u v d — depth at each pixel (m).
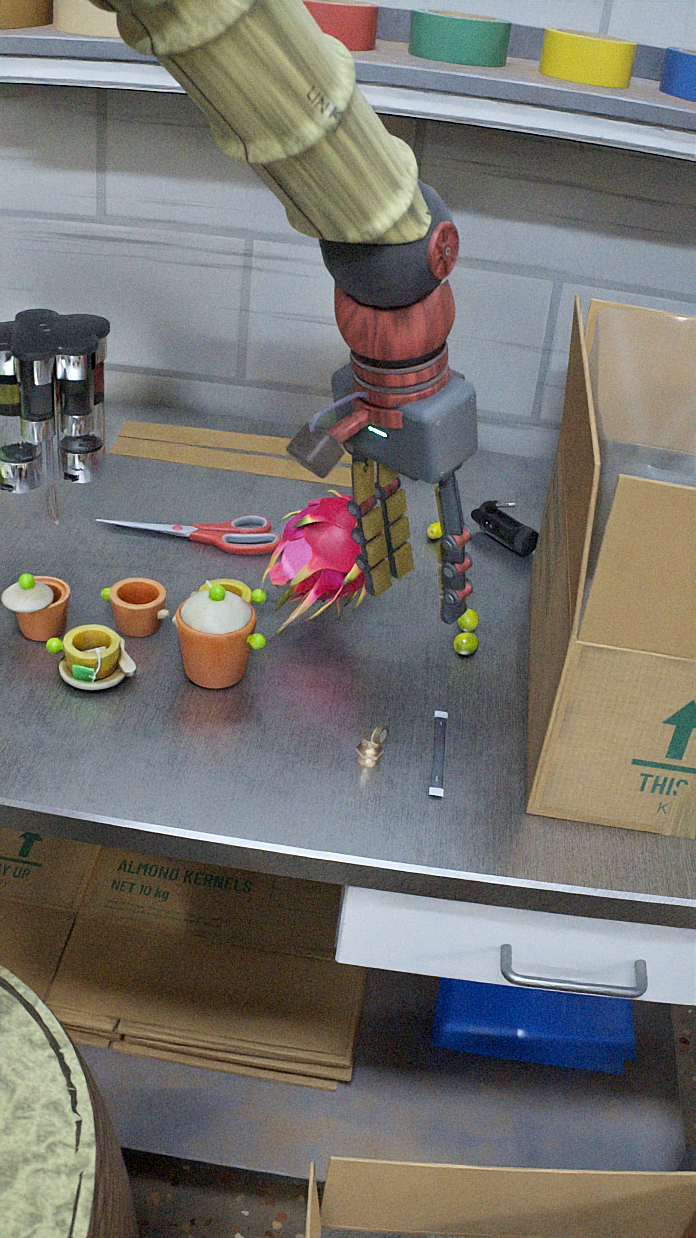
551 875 0.878
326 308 1.453
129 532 1.246
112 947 1.389
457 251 0.650
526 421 1.514
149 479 1.353
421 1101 1.315
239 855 0.884
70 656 0.997
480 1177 0.981
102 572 1.174
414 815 0.921
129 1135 1.233
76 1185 0.533
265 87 0.476
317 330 1.472
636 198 1.328
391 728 1.012
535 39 1.209
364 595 1.110
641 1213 1.022
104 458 1.232
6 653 1.042
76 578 1.160
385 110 1.067
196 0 0.421
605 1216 1.026
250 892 1.494
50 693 1.001
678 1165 1.260
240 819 0.897
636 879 0.882
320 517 1.079
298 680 1.056
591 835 0.920
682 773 0.888
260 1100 1.295
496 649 1.130
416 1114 1.299
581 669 0.847
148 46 0.444
